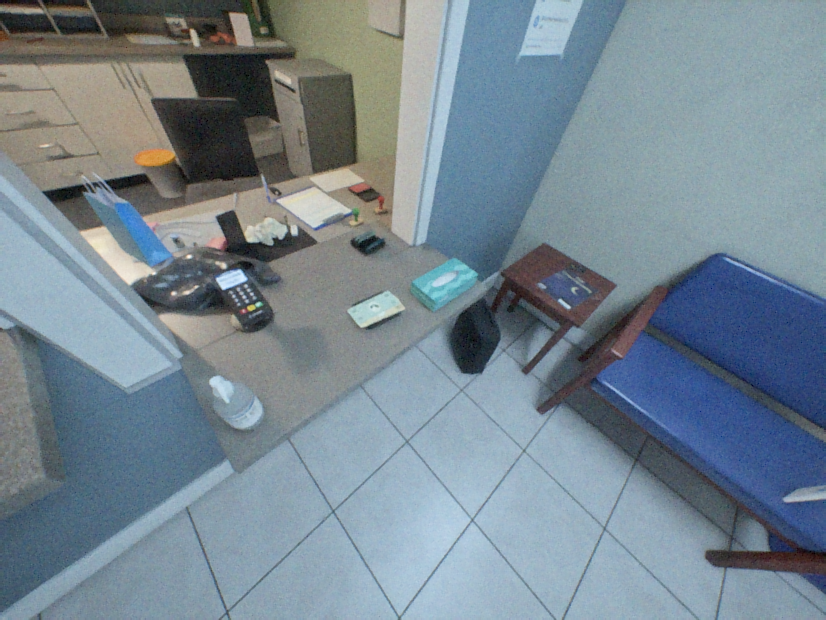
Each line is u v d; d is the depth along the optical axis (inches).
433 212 42.37
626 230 55.75
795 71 35.48
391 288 37.76
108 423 27.59
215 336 30.35
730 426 45.07
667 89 43.50
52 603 38.16
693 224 48.44
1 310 17.74
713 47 38.87
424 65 28.24
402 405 60.17
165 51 83.83
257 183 75.75
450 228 48.76
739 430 44.80
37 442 14.80
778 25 34.90
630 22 43.08
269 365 28.91
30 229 16.45
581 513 51.21
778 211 41.39
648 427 45.38
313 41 94.93
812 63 34.49
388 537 46.05
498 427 59.43
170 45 85.97
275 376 28.24
